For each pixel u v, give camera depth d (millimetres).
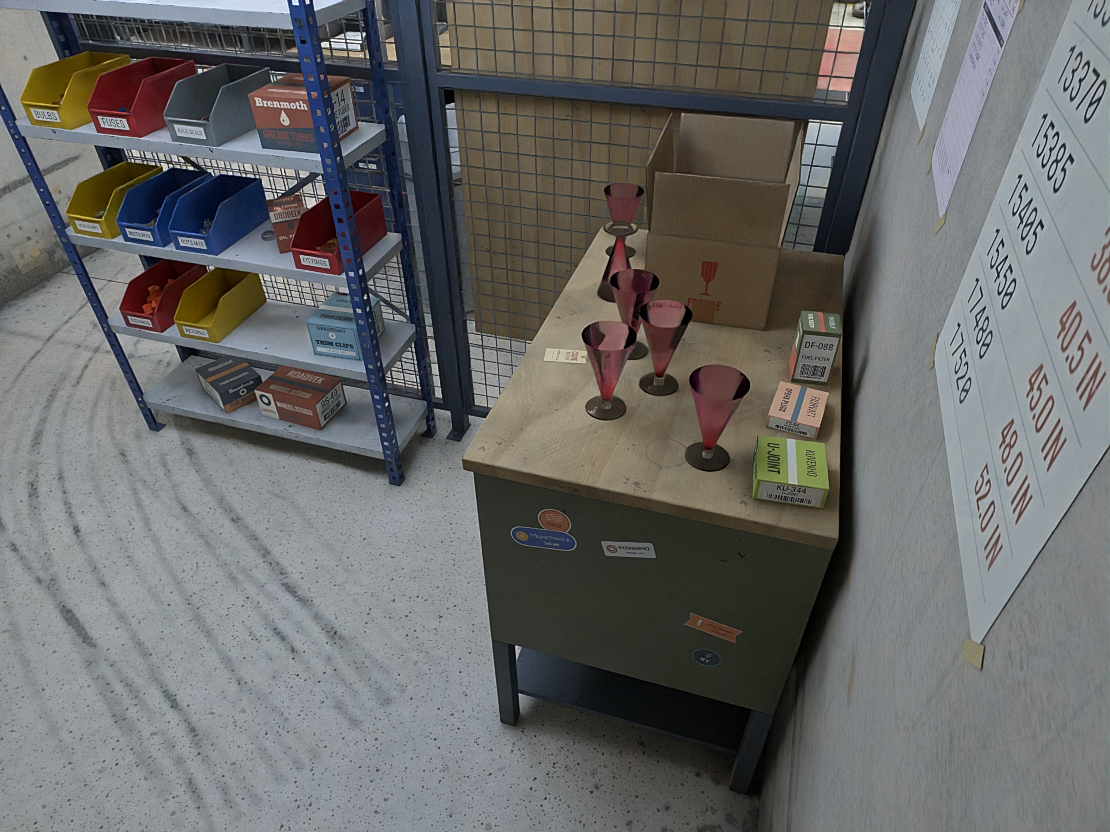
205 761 1761
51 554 2254
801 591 1224
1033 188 655
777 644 1327
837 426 1323
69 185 3603
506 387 1414
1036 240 623
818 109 1694
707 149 1704
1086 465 461
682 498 1184
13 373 2982
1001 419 624
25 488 2474
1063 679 440
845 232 1838
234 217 2133
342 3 1695
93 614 2085
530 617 1507
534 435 1305
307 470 2540
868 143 1697
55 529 2332
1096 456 451
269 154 1823
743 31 1673
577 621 1467
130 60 2163
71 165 3593
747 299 1529
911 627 770
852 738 931
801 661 1472
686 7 1677
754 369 1458
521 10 1785
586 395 1394
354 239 1923
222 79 2011
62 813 1670
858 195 1774
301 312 2466
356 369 2213
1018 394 597
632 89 1792
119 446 2638
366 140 1900
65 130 1964
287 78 1878
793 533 1140
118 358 2500
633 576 1329
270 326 2399
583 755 1771
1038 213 631
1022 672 496
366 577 2184
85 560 2235
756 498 1181
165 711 1859
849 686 1004
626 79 1811
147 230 2108
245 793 1703
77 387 2909
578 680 1803
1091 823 384
